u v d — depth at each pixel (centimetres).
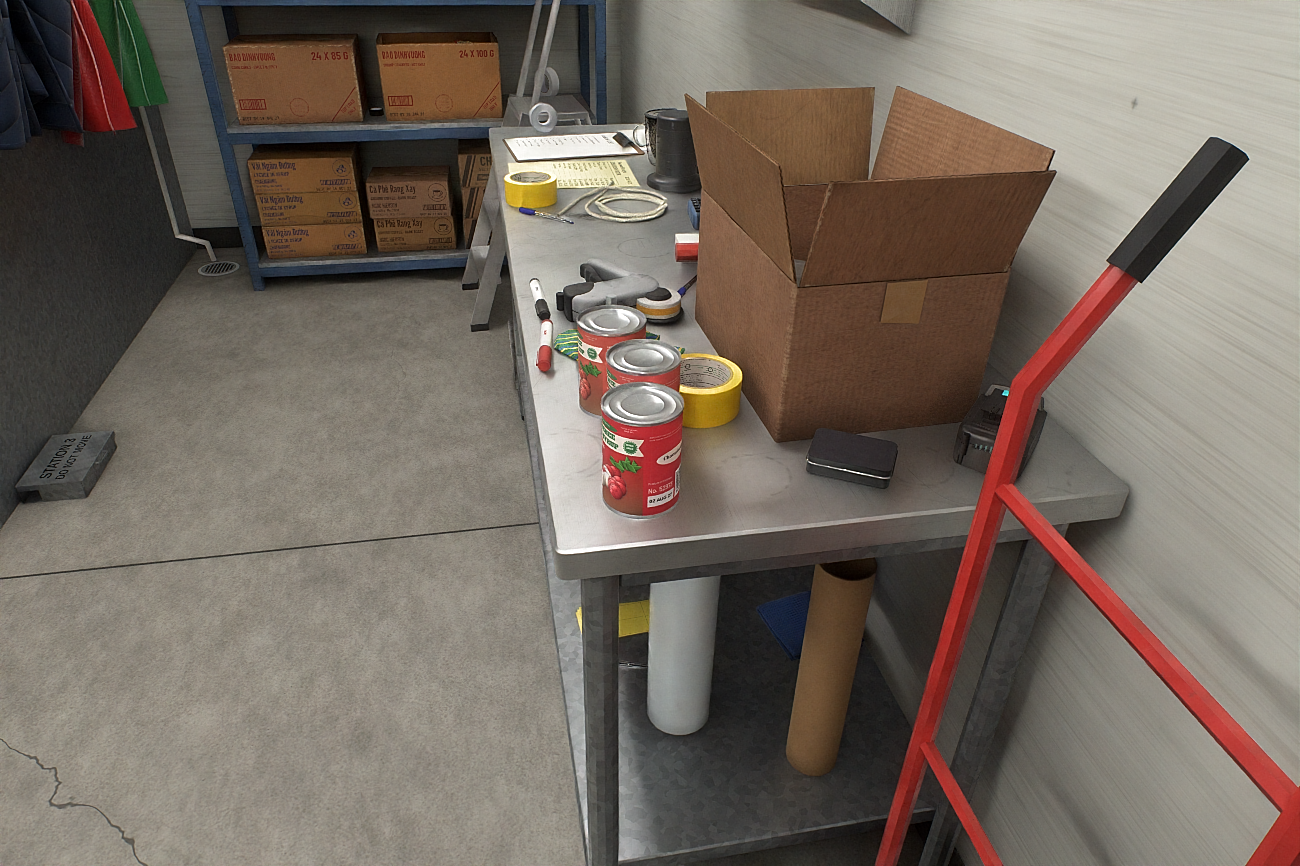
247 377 298.0
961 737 123.4
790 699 152.6
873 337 96.9
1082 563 67.6
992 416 96.3
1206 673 88.5
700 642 133.5
